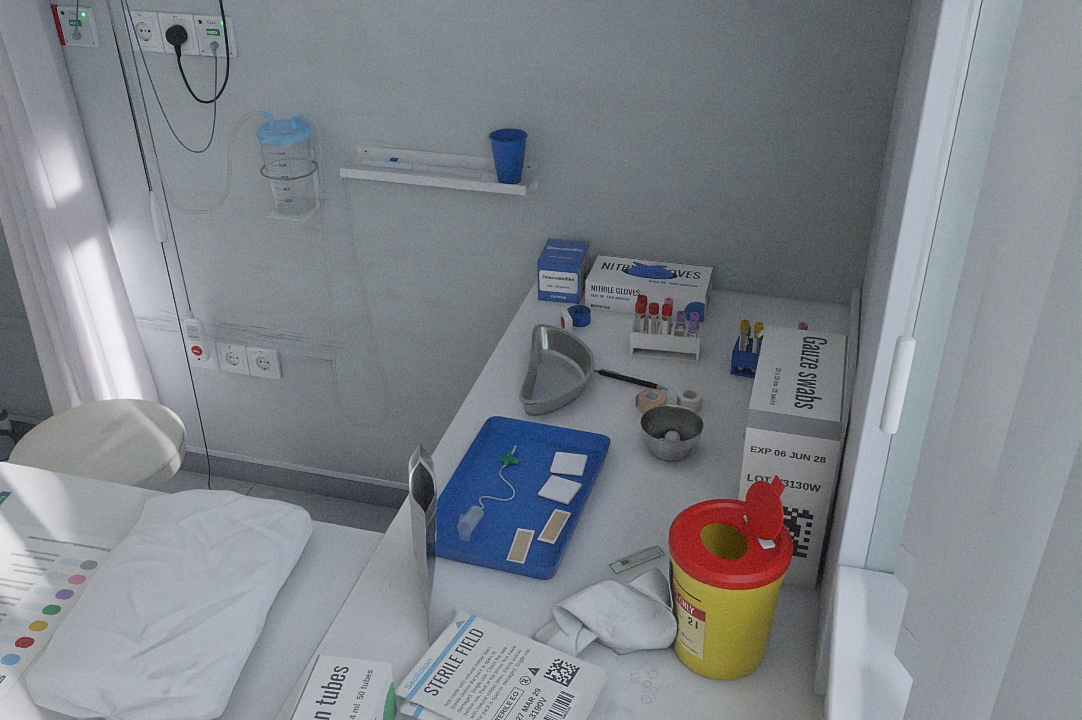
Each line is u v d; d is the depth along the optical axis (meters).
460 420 1.775
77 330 2.467
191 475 2.861
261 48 2.147
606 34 1.935
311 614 1.421
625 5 1.898
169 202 2.420
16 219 2.332
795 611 1.397
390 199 2.251
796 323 2.024
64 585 1.474
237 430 2.753
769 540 1.237
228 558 1.409
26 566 1.508
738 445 1.703
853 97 1.872
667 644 1.321
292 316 2.497
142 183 2.413
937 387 0.983
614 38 1.935
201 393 2.718
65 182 2.265
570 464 1.655
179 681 1.239
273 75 2.172
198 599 1.347
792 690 1.287
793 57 1.864
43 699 1.269
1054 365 0.559
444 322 2.383
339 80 2.136
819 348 1.422
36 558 1.521
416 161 2.180
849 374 1.801
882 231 1.178
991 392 0.720
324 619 1.413
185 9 2.148
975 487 0.755
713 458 1.676
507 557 1.485
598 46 1.951
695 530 1.261
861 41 1.819
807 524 1.376
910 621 0.984
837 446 1.300
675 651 1.342
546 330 1.943
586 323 2.026
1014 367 0.692
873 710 0.991
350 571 1.489
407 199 2.239
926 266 0.955
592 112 2.022
